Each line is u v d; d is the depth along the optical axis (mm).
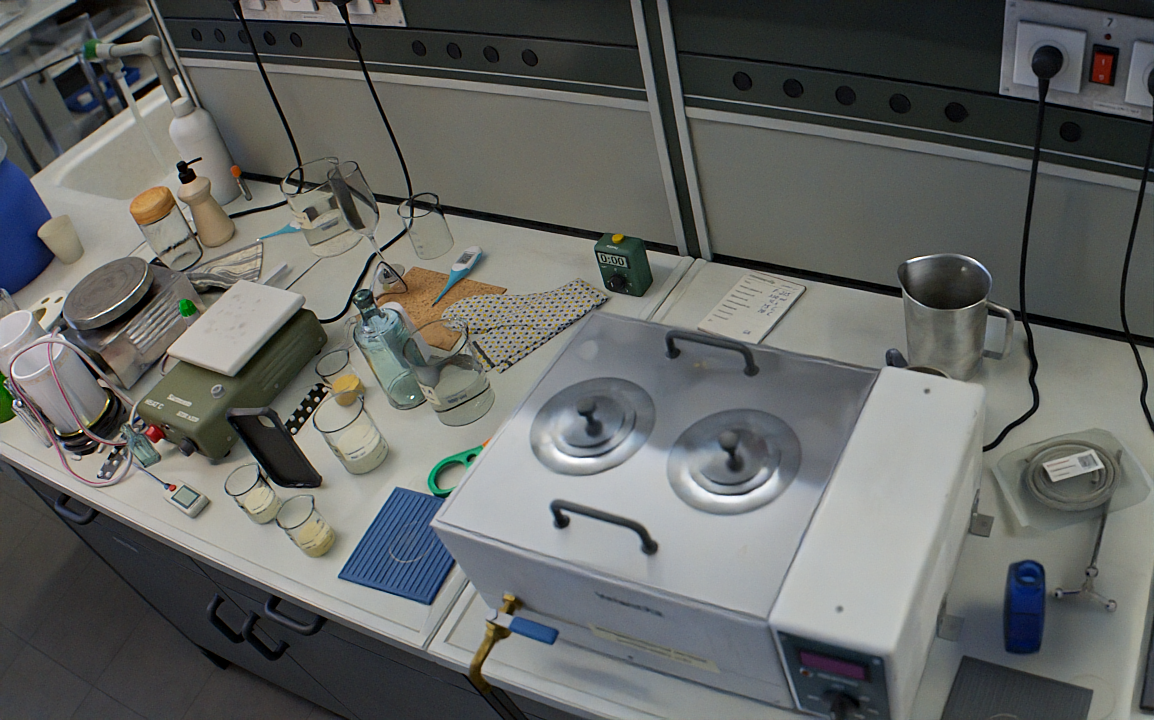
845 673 803
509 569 827
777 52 1136
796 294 1376
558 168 1347
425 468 1079
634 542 818
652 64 1177
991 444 1204
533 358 1238
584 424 898
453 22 1171
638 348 996
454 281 1322
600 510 794
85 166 1542
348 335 1229
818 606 786
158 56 1288
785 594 790
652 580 792
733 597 791
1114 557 1107
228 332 1064
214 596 1159
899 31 1087
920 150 1206
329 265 1337
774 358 1006
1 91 2080
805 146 1240
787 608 781
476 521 809
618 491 856
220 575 1072
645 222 1397
